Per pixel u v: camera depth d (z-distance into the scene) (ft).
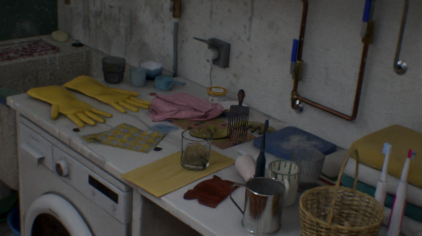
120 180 6.113
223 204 5.517
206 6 7.761
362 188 5.436
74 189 6.754
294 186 5.485
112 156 6.184
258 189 5.289
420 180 5.012
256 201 5.026
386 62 6.129
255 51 7.334
